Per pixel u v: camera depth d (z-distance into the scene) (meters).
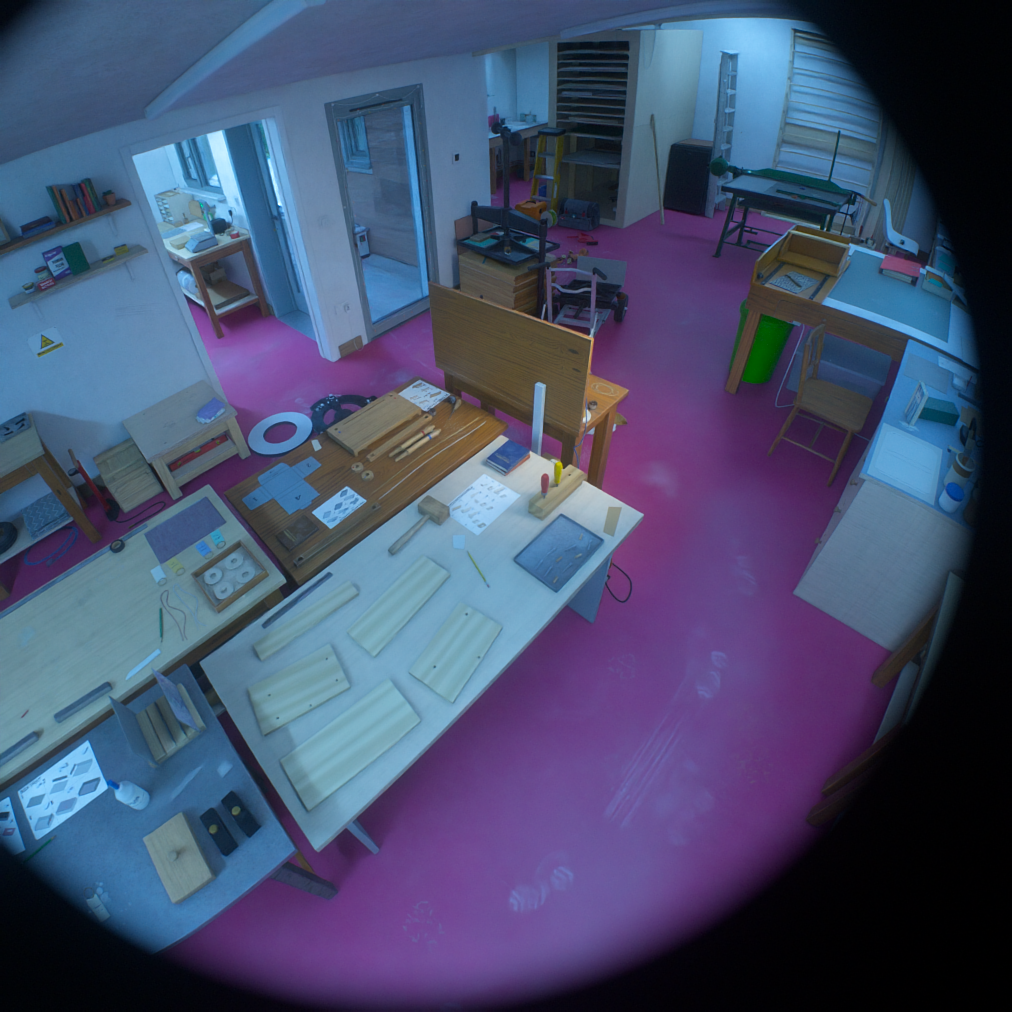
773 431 3.244
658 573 2.567
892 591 1.910
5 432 2.887
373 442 2.468
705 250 5.610
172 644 1.641
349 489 2.237
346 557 1.955
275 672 1.626
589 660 2.271
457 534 1.977
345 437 2.453
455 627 1.661
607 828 1.744
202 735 1.370
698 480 3.011
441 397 2.687
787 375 3.684
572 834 1.748
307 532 2.054
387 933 1.562
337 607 1.773
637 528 2.803
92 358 3.202
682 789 1.801
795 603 2.312
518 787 1.906
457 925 1.563
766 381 3.638
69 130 2.272
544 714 2.115
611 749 1.964
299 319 5.344
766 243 5.642
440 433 2.461
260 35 1.402
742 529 2.695
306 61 2.556
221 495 3.410
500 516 2.021
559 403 2.170
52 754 1.453
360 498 2.187
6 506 3.176
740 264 5.250
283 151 3.454
